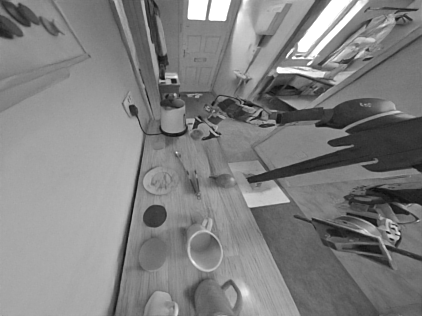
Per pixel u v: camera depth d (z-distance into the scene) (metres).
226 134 1.877
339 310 0.701
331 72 1.658
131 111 0.421
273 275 0.270
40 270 0.129
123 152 0.363
